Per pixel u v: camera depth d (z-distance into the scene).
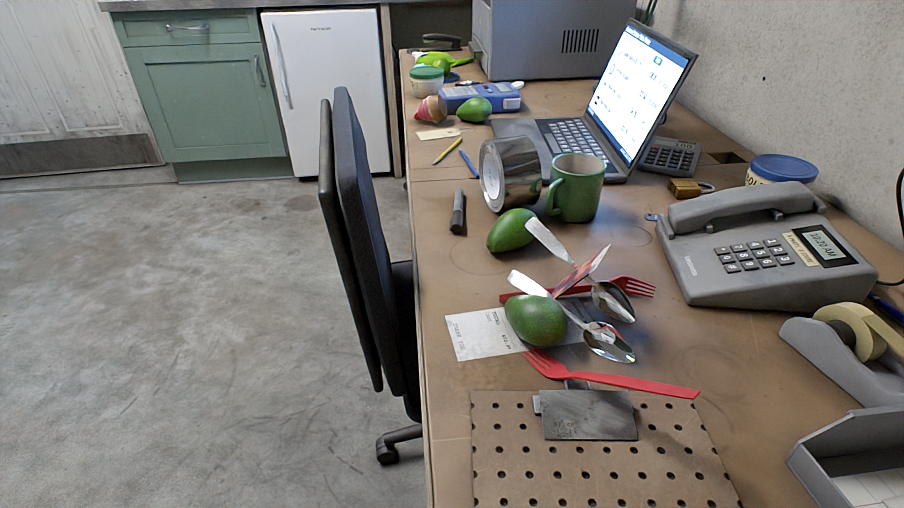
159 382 1.510
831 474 0.444
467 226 0.810
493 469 0.455
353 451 1.303
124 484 1.242
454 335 0.603
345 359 1.571
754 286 0.609
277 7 2.211
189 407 1.431
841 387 0.525
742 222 0.711
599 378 0.493
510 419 0.499
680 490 0.435
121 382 1.513
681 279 0.659
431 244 0.768
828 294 0.600
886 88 0.744
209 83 2.293
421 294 0.669
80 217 2.349
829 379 0.537
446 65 1.469
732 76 1.086
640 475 0.451
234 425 1.377
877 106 0.760
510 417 0.501
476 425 0.494
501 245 0.720
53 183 2.655
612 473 0.453
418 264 0.726
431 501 0.436
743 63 1.049
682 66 0.818
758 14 0.996
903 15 0.713
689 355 0.569
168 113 2.354
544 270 0.708
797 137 0.918
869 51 0.768
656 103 0.870
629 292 0.660
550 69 1.449
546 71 1.451
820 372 0.545
